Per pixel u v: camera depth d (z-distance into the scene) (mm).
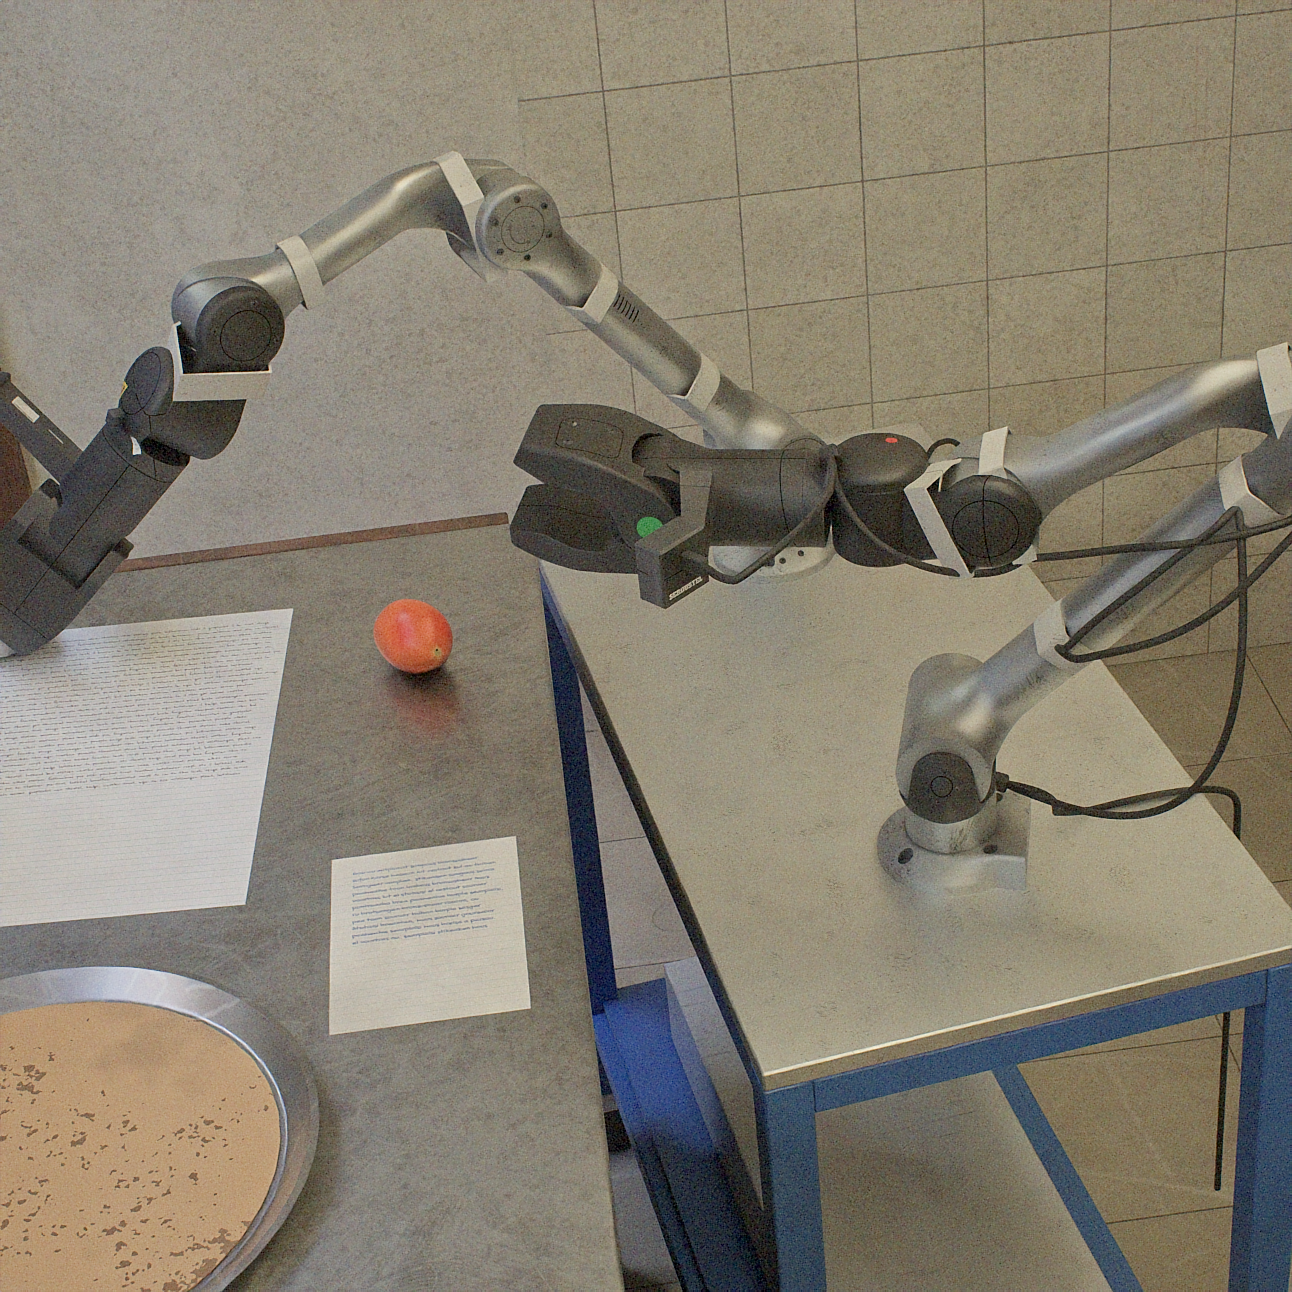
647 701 1970
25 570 1841
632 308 1935
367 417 3067
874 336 3071
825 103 2900
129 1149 1451
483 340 3026
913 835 1750
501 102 2865
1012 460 1582
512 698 1822
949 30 2867
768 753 1896
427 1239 1376
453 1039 1514
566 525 1661
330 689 1854
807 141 2924
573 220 2948
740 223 2972
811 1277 1710
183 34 2785
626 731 1937
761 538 1625
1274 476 1533
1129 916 1698
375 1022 1533
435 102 2857
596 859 2459
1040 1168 2169
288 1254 1376
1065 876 1740
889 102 2908
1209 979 1655
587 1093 1463
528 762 1752
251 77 2820
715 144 2914
